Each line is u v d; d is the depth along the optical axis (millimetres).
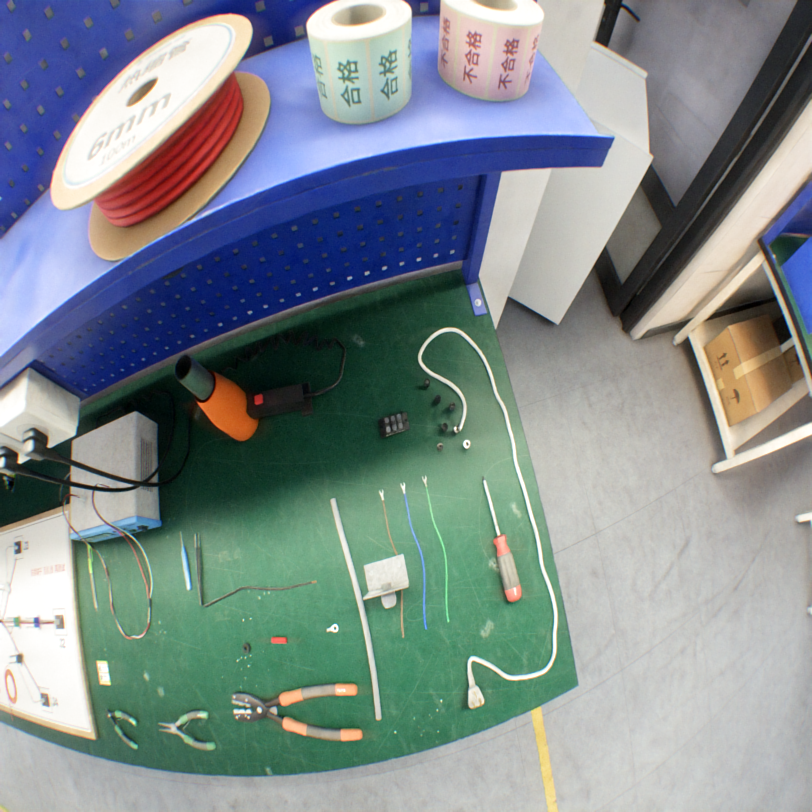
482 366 729
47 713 462
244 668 570
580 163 250
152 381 723
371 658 575
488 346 741
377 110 230
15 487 636
